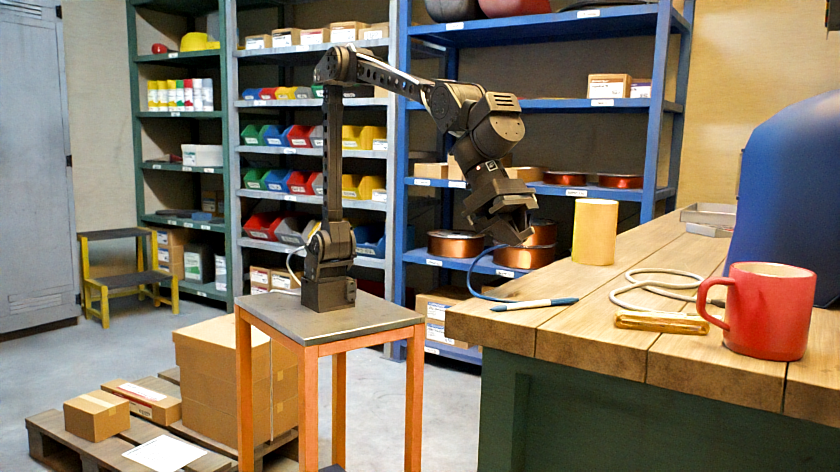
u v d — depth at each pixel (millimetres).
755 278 632
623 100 2326
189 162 3841
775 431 638
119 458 1841
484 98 810
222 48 3512
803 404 586
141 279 3632
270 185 3494
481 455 843
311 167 3931
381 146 3057
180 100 3908
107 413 1951
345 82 1209
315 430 1213
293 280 3567
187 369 1995
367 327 1255
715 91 2602
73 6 3722
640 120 2783
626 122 2818
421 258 2929
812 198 831
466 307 812
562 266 1099
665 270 1058
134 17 3981
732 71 2558
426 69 3371
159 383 2398
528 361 786
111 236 3675
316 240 1316
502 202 797
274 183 3461
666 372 653
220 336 1952
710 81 2607
